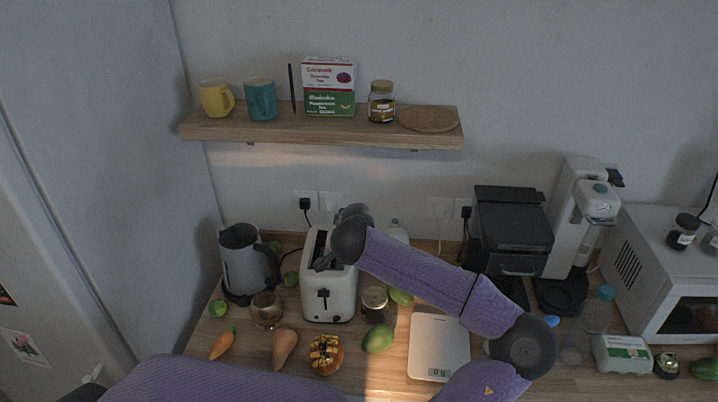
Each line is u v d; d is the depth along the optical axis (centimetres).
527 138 118.3
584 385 102.5
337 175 132.3
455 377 54.8
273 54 110.5
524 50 103.6
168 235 109.4
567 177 111.6
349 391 104.4
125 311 91.2
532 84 108.7
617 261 124.3
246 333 117.3
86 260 77.9
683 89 104.1
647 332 107.1
